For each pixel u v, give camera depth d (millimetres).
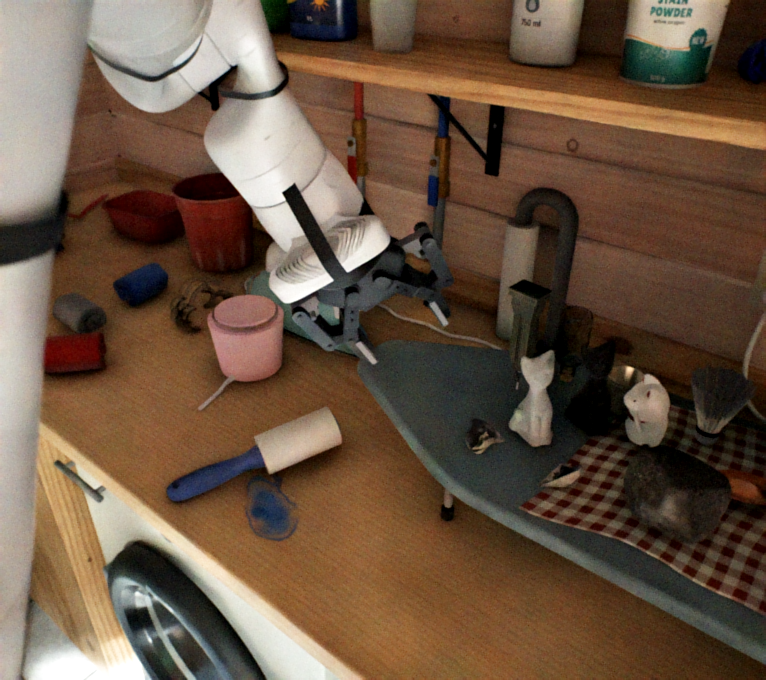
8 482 149
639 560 641
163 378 1045
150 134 1696
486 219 1153
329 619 684
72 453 921
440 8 1048
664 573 628
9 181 123
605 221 1017
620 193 985
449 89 796
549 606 695
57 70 128
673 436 792
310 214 461
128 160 1797
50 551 1413
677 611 603
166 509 813
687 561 638
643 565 636
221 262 1341
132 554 1104
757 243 894
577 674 633
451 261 1240
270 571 735
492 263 1183
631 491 666
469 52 929
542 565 739
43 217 139
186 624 1005
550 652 652
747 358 851
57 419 961
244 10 386
